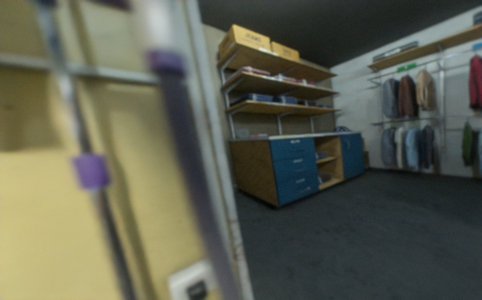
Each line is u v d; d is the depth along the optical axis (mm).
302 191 1103
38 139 212
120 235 178
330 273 582
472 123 1465
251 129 1601
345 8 1246
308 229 859
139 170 274
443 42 1391
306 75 1723
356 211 1020
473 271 555
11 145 200
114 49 254
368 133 2157
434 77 1592
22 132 204
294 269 609
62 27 223
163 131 294
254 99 1148
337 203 1151
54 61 147
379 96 1962
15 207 202
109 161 252
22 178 205
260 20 1318
